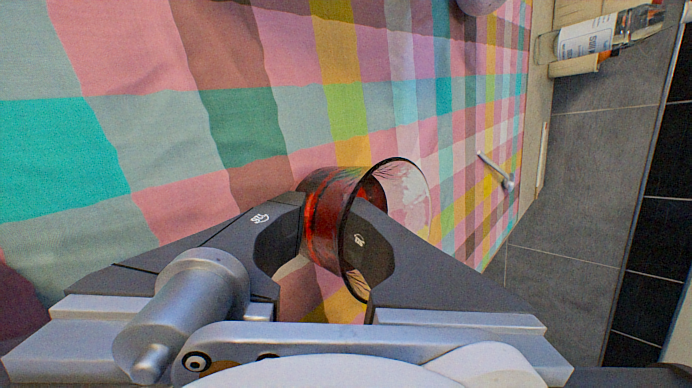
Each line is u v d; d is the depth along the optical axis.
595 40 0.463
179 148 0.118
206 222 0.130
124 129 0.104
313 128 0.169
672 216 0.663
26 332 0.093
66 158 0.094
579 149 0.750
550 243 0.891
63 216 0.095
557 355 0.052
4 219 0.086
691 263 0.665
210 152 0.127
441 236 0.333
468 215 0.392
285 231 0.101
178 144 0.118
